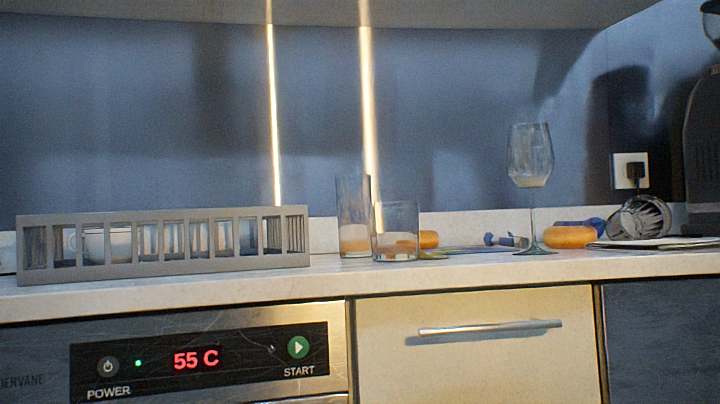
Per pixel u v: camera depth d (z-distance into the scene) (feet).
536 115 5.455
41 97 4.627
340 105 5.092
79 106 4.677
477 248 4.596
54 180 4.620
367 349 3.057
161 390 2.847
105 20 4.741
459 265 3.111
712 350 3.448
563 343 3.275
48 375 2.759
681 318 3.421
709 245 3.755
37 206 4.591
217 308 2.964
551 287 3.276
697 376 3.423
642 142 5.647
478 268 3.126
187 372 2.871
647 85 5.679
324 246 4.985
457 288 3.241
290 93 5.009
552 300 3.273
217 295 2.853
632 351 3.354
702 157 5.119
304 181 5.003
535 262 3.192
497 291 3.212
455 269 3.100
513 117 5.410
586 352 3.300
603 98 5.594
